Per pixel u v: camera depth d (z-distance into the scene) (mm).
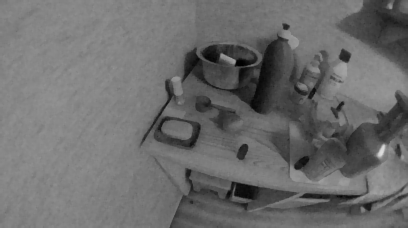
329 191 247
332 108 434
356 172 213
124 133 321
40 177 106
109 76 238
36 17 66
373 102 425
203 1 473
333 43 385
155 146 368
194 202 977
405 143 238
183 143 368
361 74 388
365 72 369
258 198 754
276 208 889
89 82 195
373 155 162
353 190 223
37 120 107
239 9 459
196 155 351
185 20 464
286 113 435
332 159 208
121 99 289
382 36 210
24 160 83
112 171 289
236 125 366
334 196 497
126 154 339
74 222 156
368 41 277
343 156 207
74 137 180
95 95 215
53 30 98
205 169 326
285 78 328
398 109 109
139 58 311
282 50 279
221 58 555
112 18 192
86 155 209
